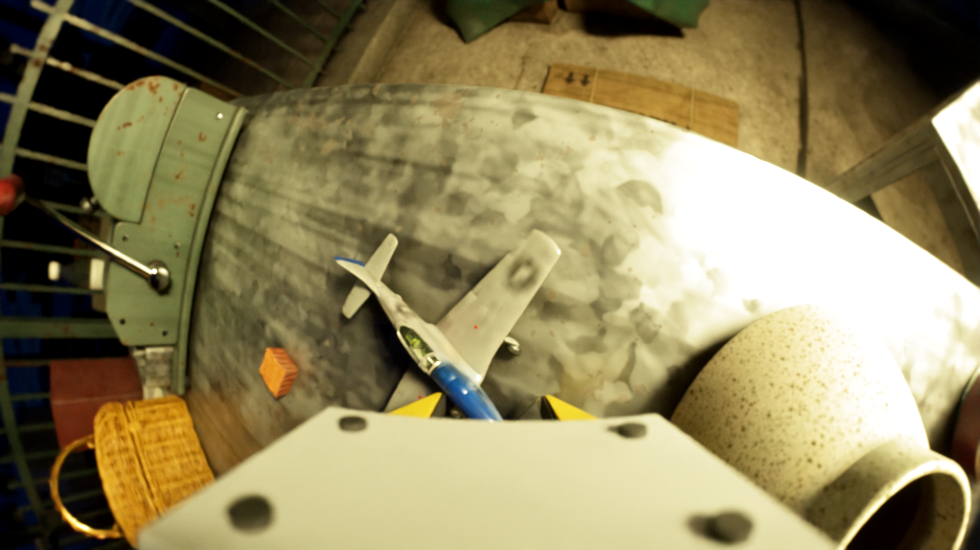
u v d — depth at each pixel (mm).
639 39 857
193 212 283
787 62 647
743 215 130
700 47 776
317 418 62
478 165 184
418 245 195
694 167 141
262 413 251
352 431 57
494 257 178
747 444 83
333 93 240
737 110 711
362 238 212
